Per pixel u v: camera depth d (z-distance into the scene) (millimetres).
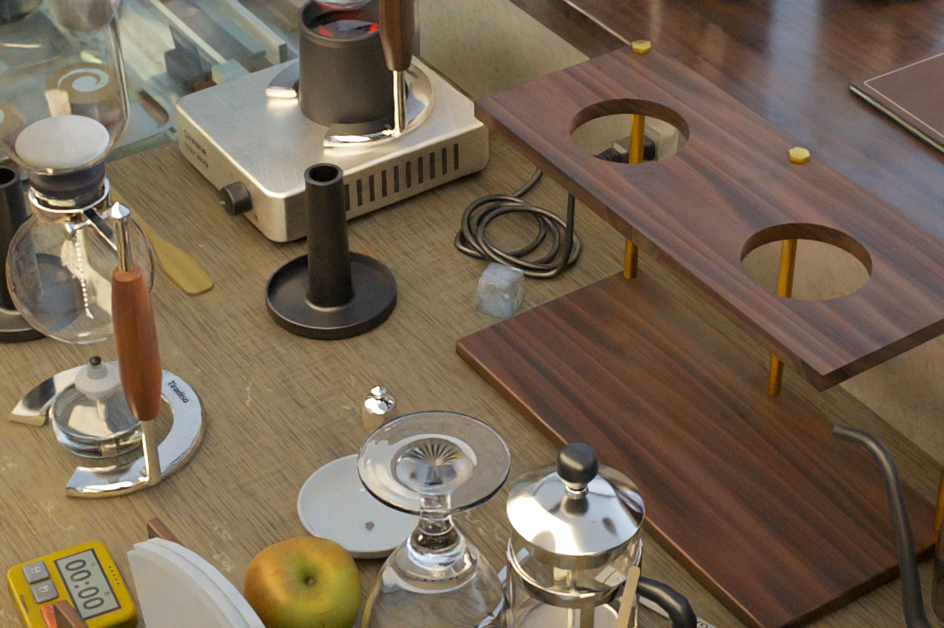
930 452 1375
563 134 1314
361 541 1307
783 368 1392
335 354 1467
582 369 1428
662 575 1290
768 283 1466
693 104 1341
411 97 1623
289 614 1193
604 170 1281
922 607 1174
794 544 1290
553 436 1378
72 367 1458
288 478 1364
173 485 1360
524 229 1586
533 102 1345
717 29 1507
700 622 1251
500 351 1444
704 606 1269
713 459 1353
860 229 1230
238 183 1566
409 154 1583
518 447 1387
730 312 1177
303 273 1537
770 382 1398
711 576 1268
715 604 1270
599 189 1265
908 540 1157
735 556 1282
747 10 1529
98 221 1254
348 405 1423
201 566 1129
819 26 1509
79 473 1356
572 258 1546
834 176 1274
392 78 1604
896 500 1150
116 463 1377
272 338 1482
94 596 1255
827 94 1435
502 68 1679
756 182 1270
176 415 1402
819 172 1278
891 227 1231
